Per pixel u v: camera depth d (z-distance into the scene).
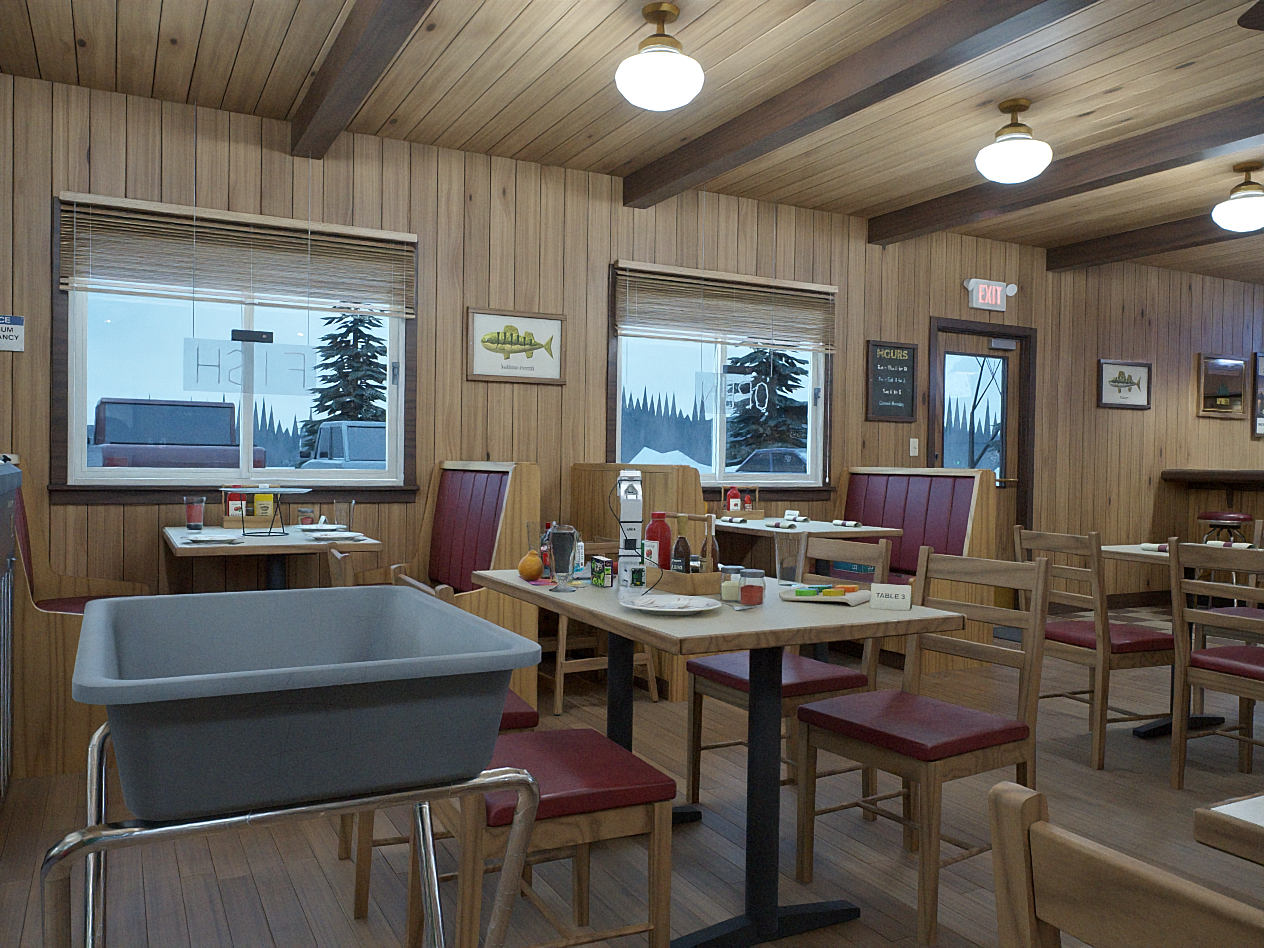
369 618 1.339
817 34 3.678
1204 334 8.123
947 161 5.184
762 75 4.075
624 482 2.483
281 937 2.230
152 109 4.453
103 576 4.403
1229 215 5.119
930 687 4.853
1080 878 0.647
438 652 1.147
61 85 4.286
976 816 3.072
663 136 4.857
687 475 4.473
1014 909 0.698
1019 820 0.683
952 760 2.287
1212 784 3.421
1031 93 4.227
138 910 2.350
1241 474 7.327
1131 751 3.807
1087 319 7.442
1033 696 2.462
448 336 5.121
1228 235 6.047
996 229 6.649
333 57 3.822
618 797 1.895
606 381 5.557
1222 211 5.141
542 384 5.374
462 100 4.412
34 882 2.495
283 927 2.277
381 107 4.517
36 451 4.272
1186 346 8.013
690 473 4.480
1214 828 0.947
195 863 2.626
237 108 4.559
